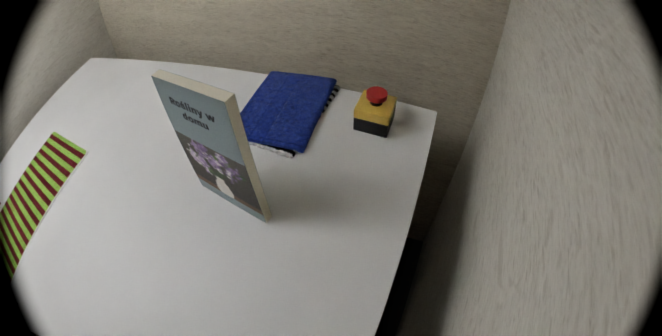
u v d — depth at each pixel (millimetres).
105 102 740
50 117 734
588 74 197
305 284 435
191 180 553
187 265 447
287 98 668
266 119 627
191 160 484
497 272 339
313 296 423
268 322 397
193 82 334
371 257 460
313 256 463
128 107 711
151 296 408
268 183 547
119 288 410
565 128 242
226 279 436
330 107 670
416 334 726
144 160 587
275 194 533
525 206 314
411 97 888
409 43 758
